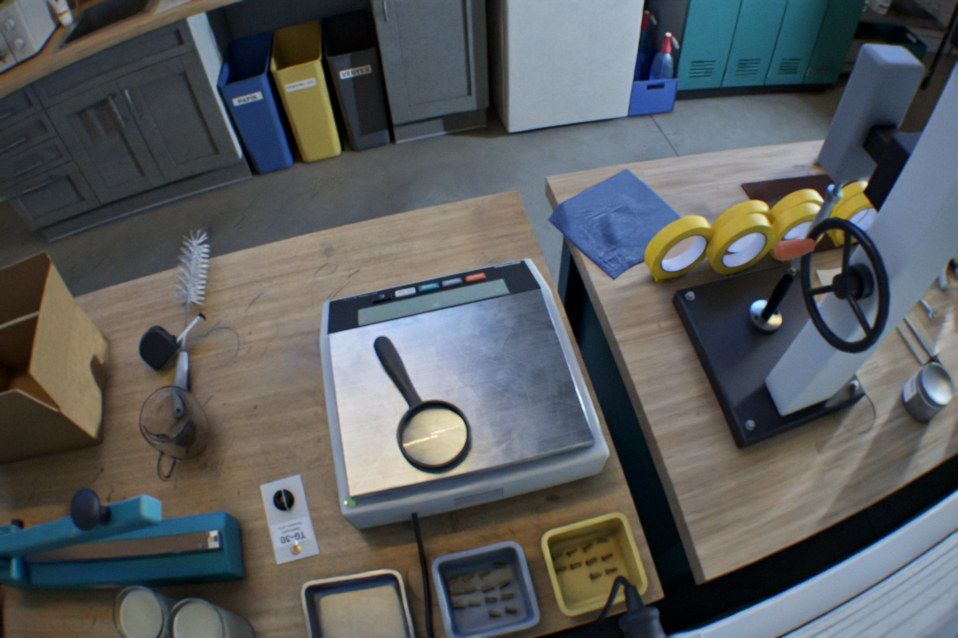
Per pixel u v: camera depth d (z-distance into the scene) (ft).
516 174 7.517
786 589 3.681
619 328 2.708
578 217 3.100
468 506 2.288
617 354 2.700
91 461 2.438
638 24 6.656
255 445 2.502
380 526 2.292
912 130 8.262
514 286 2.651
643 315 2.743
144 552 1.987
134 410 2.604
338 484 2.131
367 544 2.248
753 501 2.201
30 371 1.923
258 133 7.161
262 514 2.318
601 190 3.211
